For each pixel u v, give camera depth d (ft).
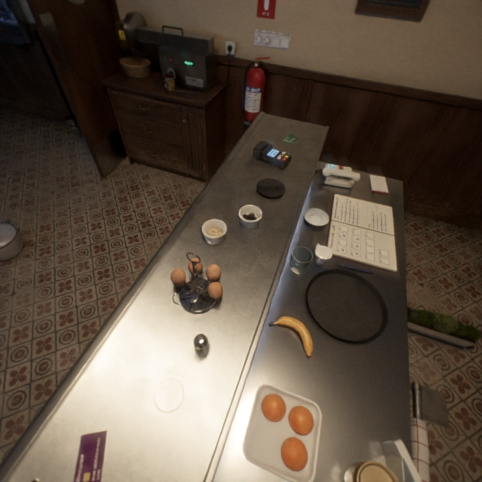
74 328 5.951
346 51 6.405
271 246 2.992
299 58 6.859
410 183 8.077
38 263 7.011
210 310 2.477
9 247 6.767
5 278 6.693
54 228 7.802
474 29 5.397
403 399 2.649
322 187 4.745
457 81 6.055
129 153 9.528
